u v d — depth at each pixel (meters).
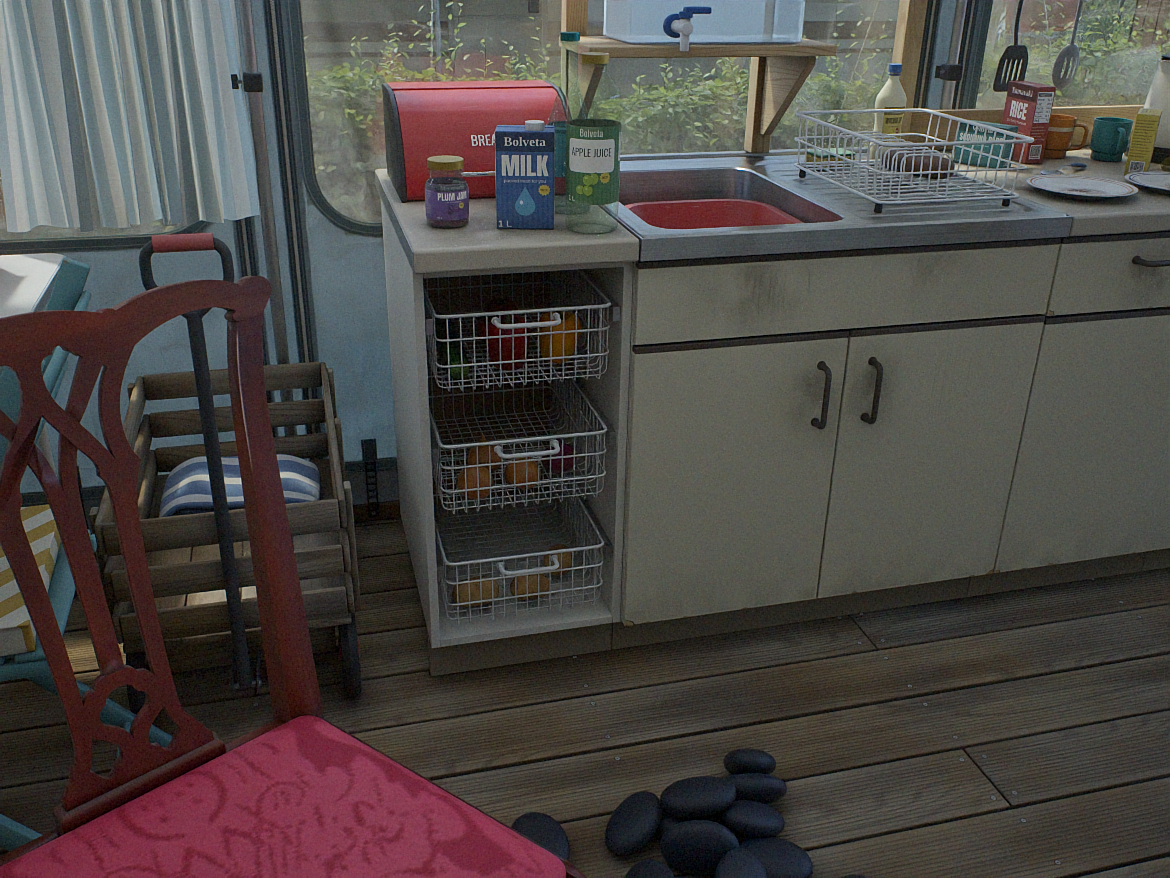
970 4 2.444
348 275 2.335
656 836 1.703
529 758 1.858
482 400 2.361
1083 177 2.153
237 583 1.747
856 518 2.082
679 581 2.033
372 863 1.031
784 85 2.187
